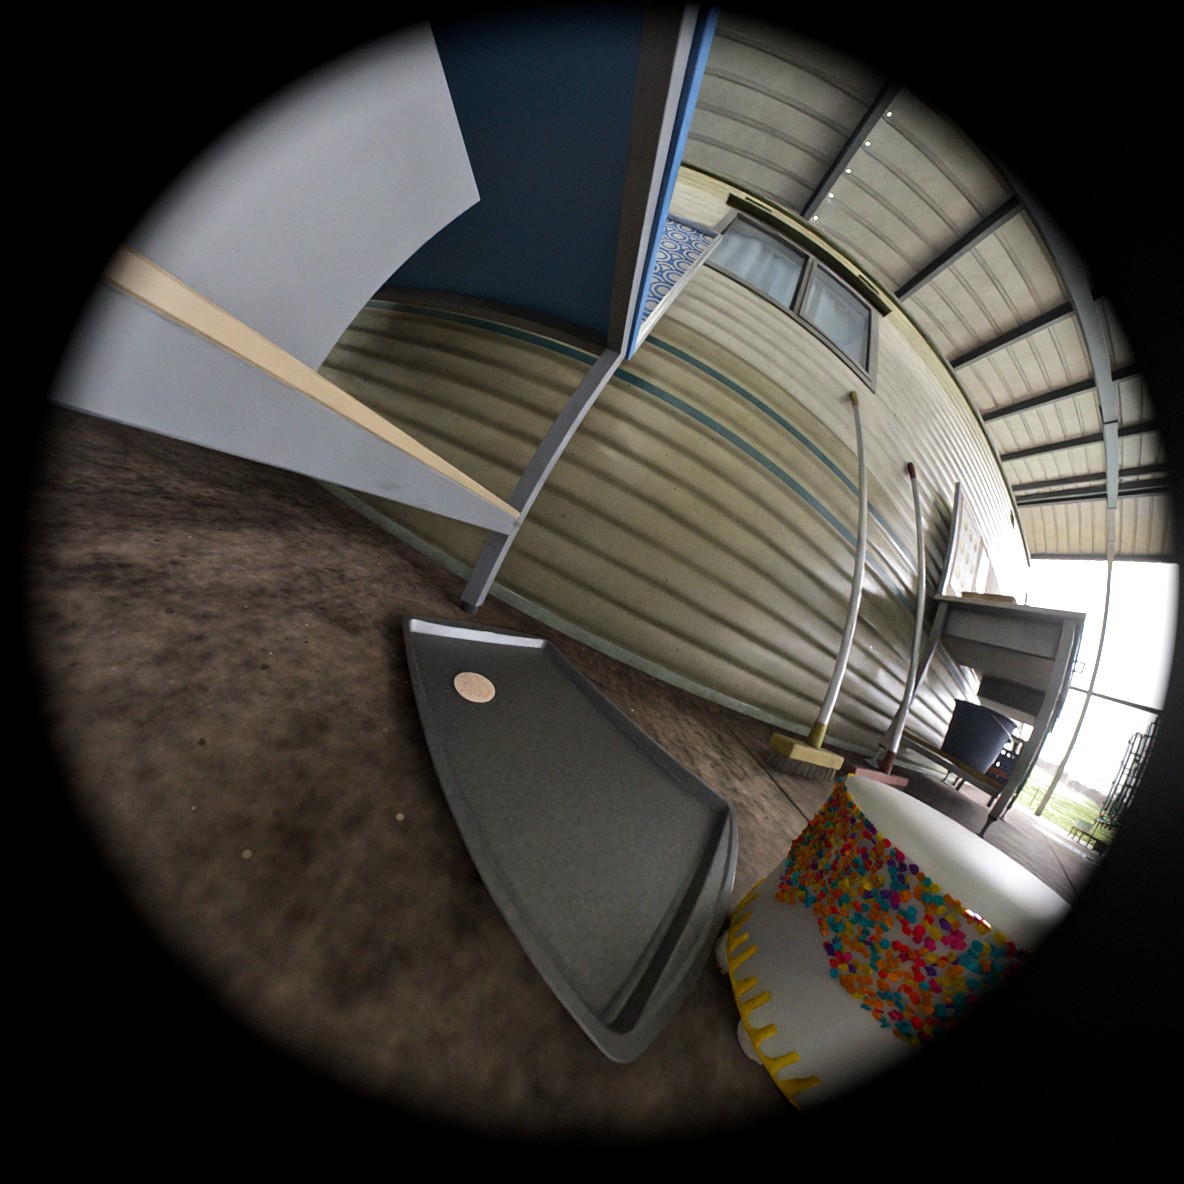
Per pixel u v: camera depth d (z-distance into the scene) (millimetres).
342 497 603
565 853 131
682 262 471
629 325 377
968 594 544
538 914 81
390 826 92
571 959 60
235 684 84
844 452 675
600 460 640
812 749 369
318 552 301
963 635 523
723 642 686
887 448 682
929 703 796
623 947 72
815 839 83
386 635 260
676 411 641
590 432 637
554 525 646
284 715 100
